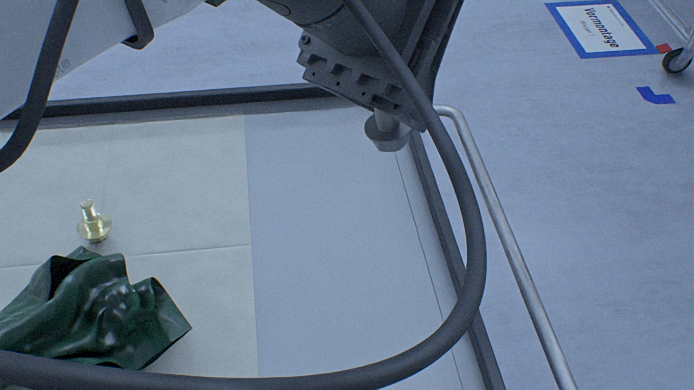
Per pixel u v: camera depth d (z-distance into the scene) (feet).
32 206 2.323
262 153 2.532
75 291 1.934
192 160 2.498
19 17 0.692
